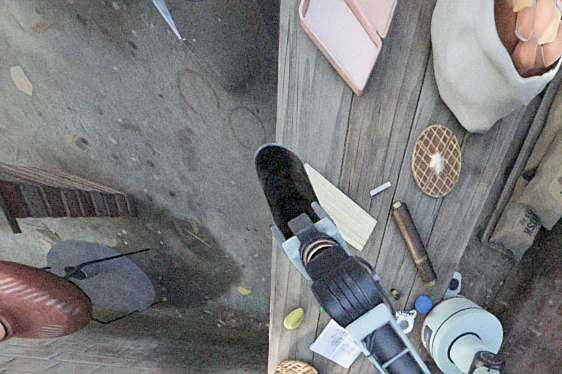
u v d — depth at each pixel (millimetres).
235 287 1538
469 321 877
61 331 901
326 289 263
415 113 639
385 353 317
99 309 1348
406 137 662
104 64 939
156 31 932
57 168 1048
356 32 520
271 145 409
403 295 948
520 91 491
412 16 539
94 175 1092
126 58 946
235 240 1395
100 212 1008
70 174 1045
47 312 841
